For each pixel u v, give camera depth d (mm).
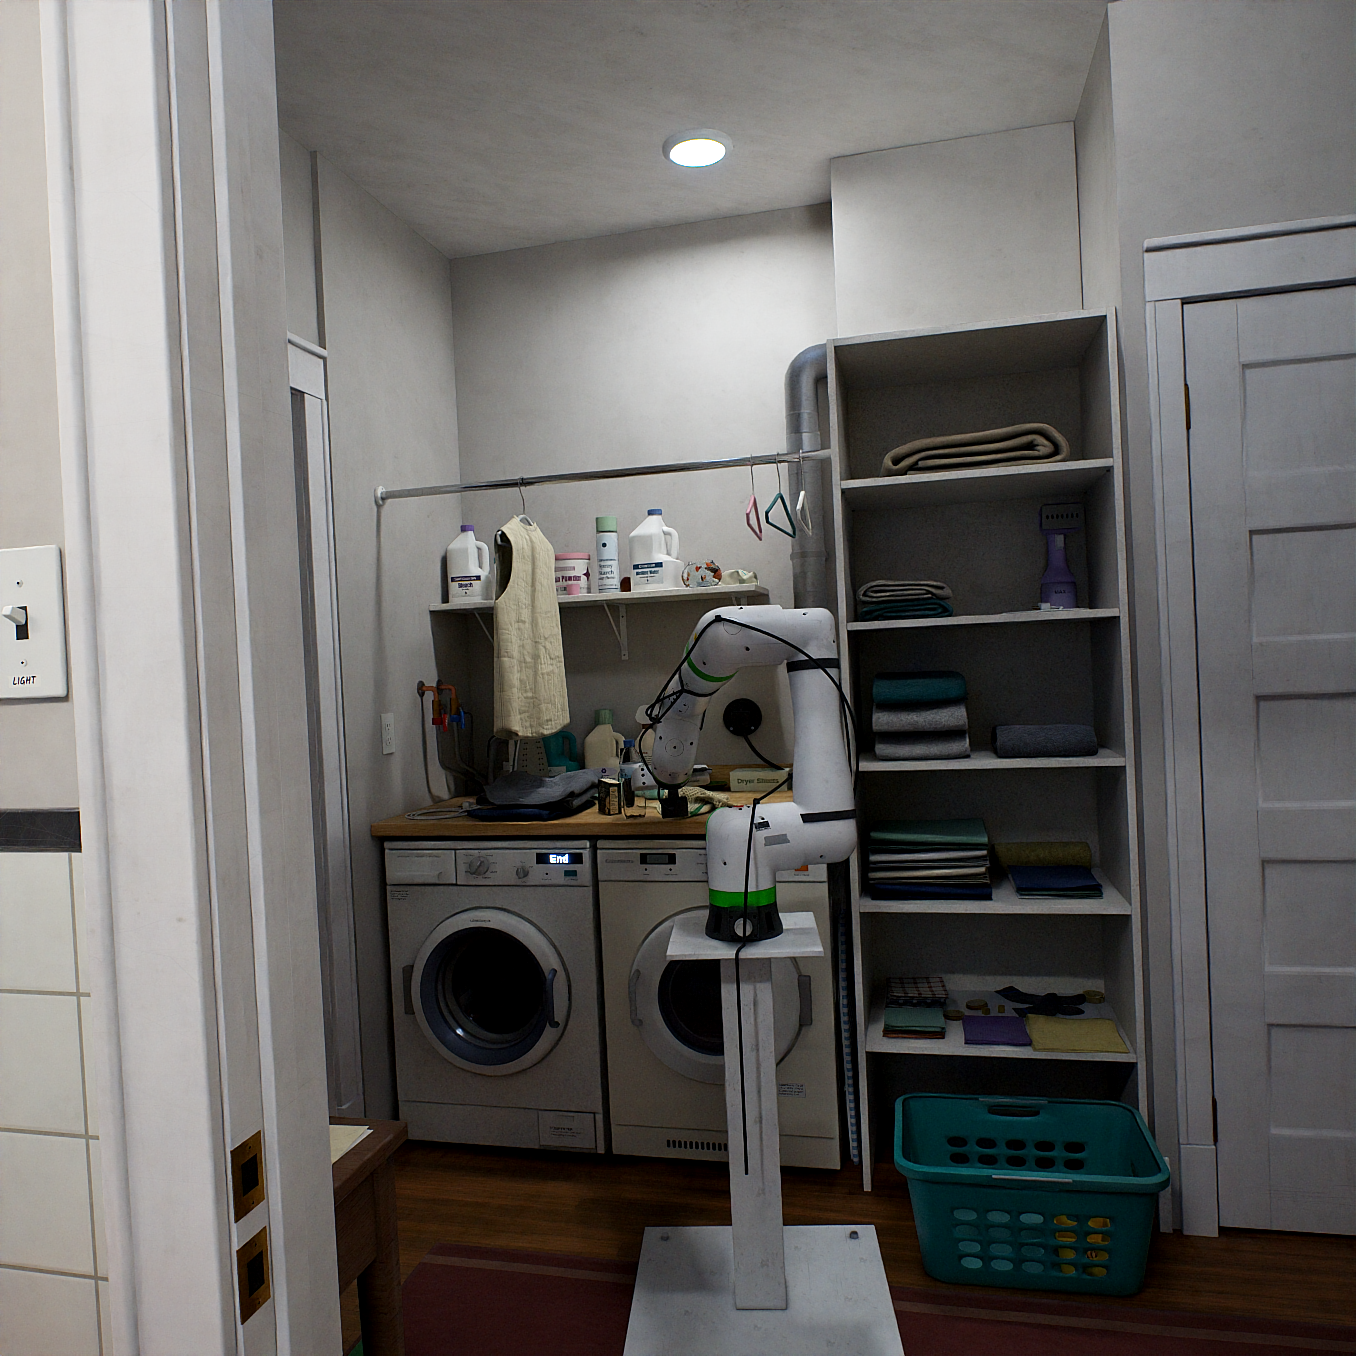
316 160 2750
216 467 776
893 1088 2947
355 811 2802
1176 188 2245
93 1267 782
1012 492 2702
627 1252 2315
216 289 784
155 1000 752
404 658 3104
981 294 2841
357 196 2946
